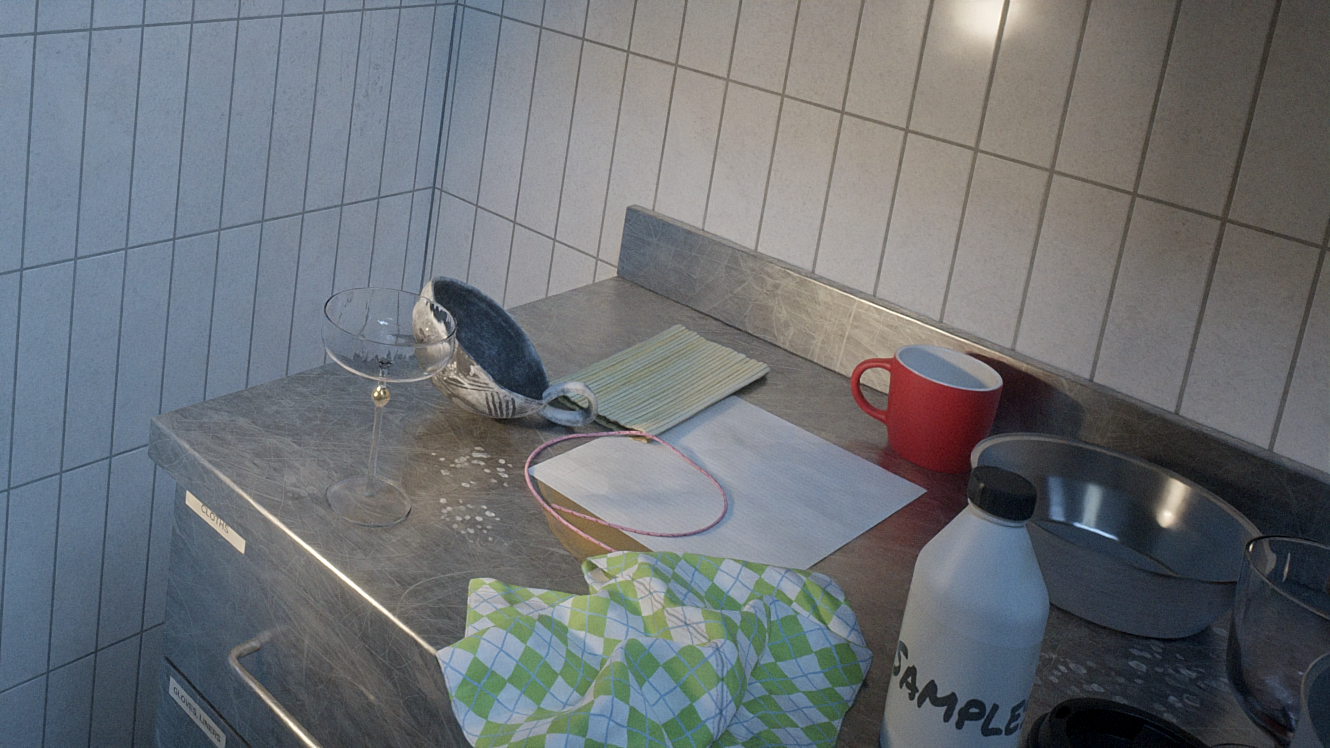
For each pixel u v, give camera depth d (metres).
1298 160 1.040
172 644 1.146
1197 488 1.031
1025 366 1.189
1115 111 1.141
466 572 0.943
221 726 1.092
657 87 1.513
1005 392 1.204
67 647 1.556
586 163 1.599
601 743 0.752
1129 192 1.136
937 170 1.264
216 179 1.550
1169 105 1.108
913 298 1.289
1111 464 1.075
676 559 0.933
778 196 1.399
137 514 1.583
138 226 1.490
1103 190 1.151
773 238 1.406
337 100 1.652
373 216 1.743
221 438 1.095
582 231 1.609
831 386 1.303
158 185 1.496
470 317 1.249
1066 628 0.943
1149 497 1.055
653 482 1.088
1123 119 1.136
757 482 1.104
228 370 1.630
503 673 0.813
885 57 1.299
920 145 1.276
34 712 1.544
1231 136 1.074
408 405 1.182
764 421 1.214
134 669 1.635
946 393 1.130
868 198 1.320
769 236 1.409
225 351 1.620
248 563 1.050
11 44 1.333
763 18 1.402
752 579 0.929
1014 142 1.208
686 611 0.838
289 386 1.197
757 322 1.401
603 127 1.576
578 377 1.243
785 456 1.152
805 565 0.990
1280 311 1.054
